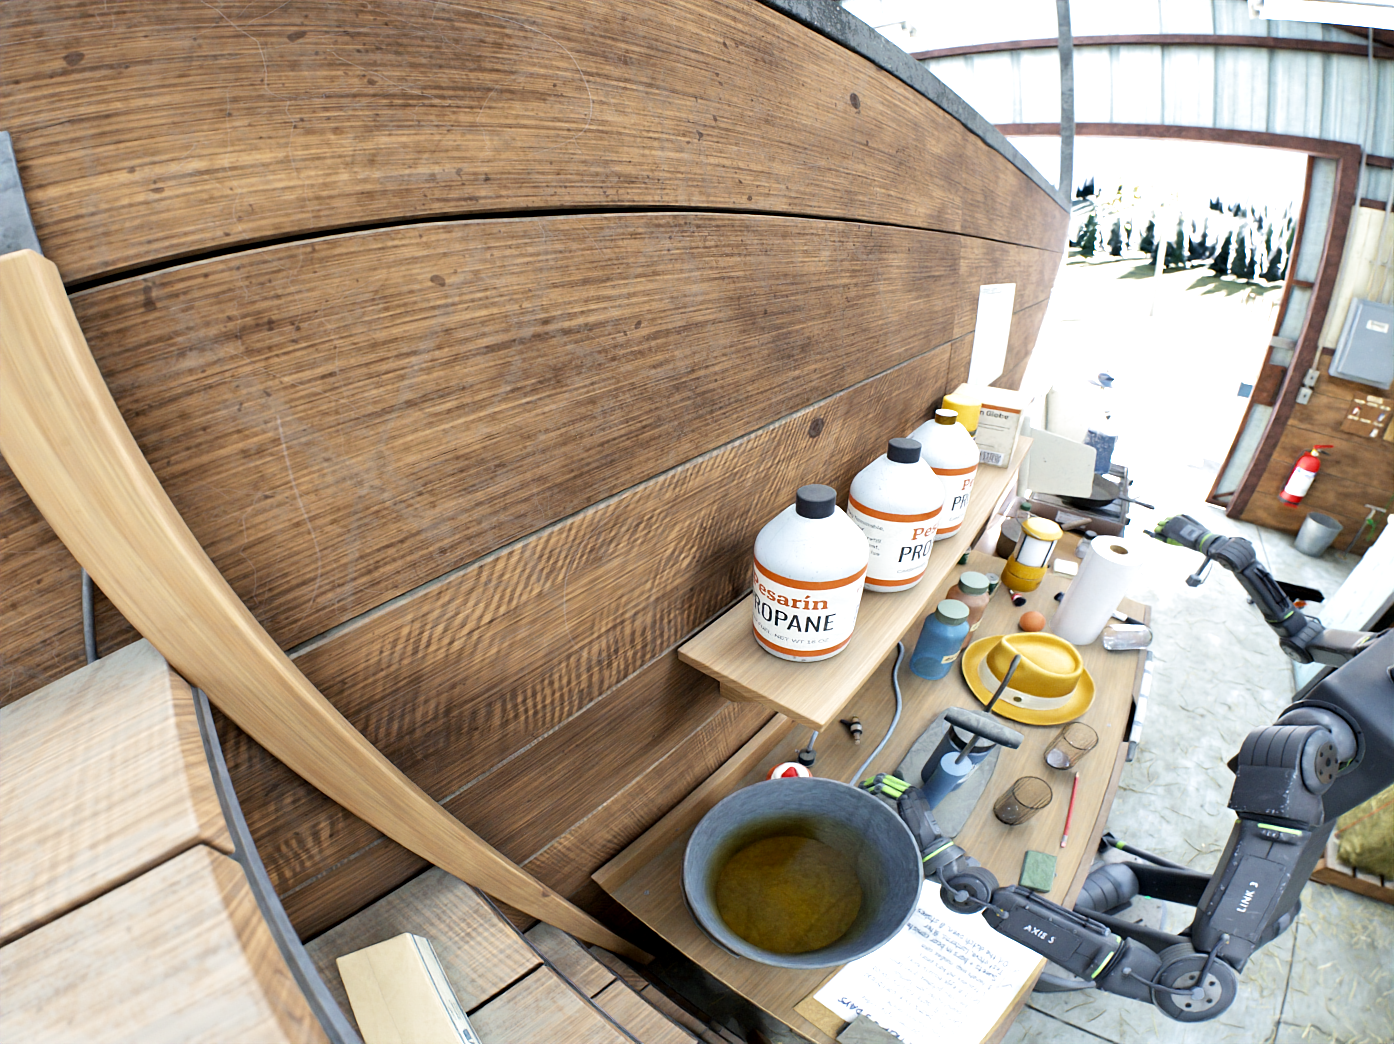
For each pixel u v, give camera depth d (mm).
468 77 187
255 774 233
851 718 899
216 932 70
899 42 2433
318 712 214
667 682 530
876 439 707
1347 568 1891
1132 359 6865
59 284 109
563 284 278
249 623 189
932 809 673
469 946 290
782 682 453
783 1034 802
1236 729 1312
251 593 214
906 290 622
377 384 228
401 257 210
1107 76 1816
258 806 238
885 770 783
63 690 138
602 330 311
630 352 334
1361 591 1180
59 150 95
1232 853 311
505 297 257
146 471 150
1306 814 278
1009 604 1126
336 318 202
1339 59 887
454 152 203
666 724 568
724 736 717
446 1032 203
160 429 164
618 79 239
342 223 185
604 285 298
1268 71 1203
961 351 907
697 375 389
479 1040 217
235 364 178
